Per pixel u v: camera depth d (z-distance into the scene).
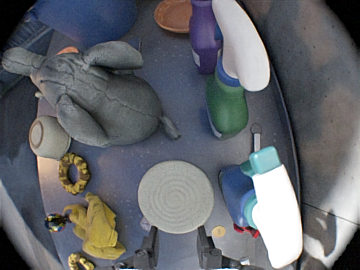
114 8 0.302
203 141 0.348
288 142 0.304
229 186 0.217
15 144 1.427
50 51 0.465
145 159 0.361
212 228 0.324
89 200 0.342
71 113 0.181
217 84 0.187
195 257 0.319
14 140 1.439
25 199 1.315
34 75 0.188
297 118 0.278
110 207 0.359
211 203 0.251
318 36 0.149
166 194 0.262
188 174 0.261
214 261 0.115
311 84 0.207
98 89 0.212
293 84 0.264
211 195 0.252
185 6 0.388
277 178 0.090
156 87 0.377
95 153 0.380
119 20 0.349
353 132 0.131
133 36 0.407
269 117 0.334
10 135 1.469
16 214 1.331
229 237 0.316
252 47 0.101
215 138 0.346
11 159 1.421
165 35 0.393
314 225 0.223
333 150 0.178
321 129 0.204
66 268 0.357
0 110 1.607
